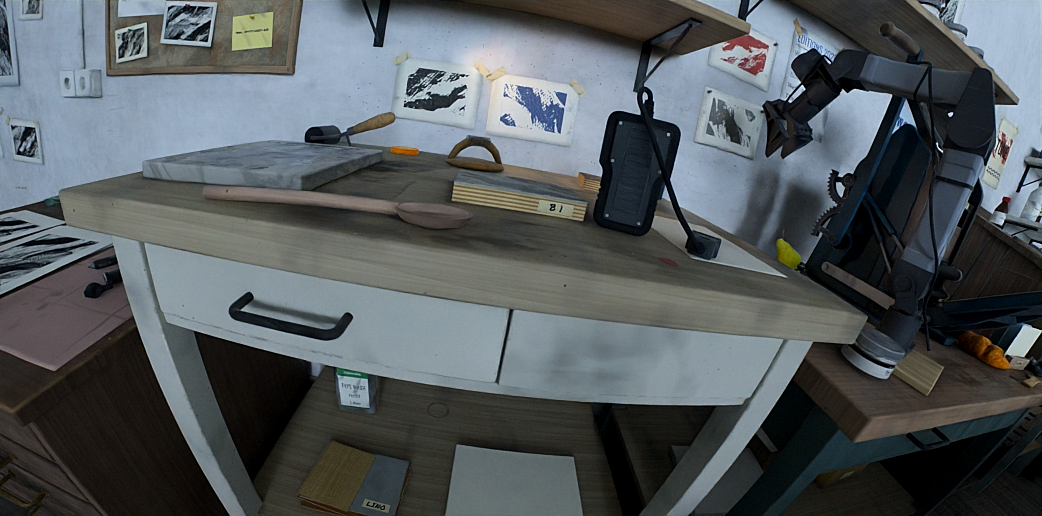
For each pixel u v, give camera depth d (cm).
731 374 34.3
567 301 25.3
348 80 73.9
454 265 24.0
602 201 36.8
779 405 43.1
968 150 28.9
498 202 37.4
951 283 72.2
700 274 29.1
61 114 67.2
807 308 26.8
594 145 82.1
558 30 71.4
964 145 28.8
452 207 29.5
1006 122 74.3
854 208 56.3
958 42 45.4
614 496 70.0
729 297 25.8
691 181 85.8
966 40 64.4
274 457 61.6
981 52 48.4
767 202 88.2
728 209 88.9
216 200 24.7
